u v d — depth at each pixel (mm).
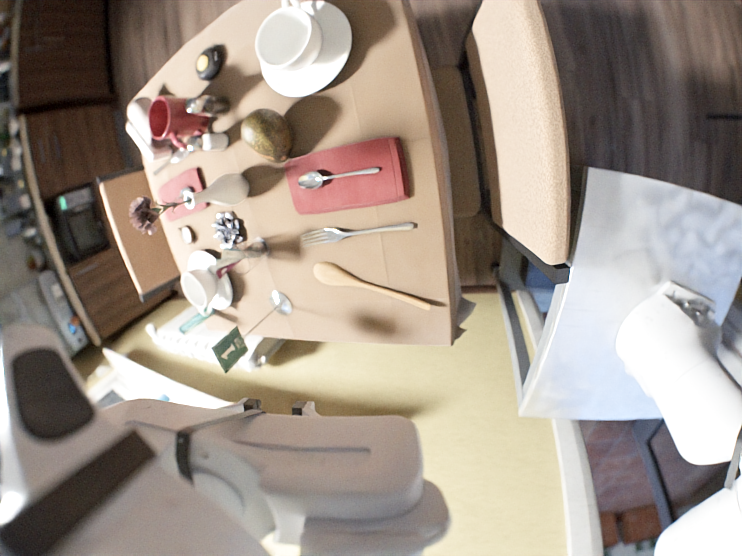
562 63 628
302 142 382
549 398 420
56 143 853
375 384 765
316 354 956
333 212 425
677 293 248
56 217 1097
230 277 581
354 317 515
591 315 327
